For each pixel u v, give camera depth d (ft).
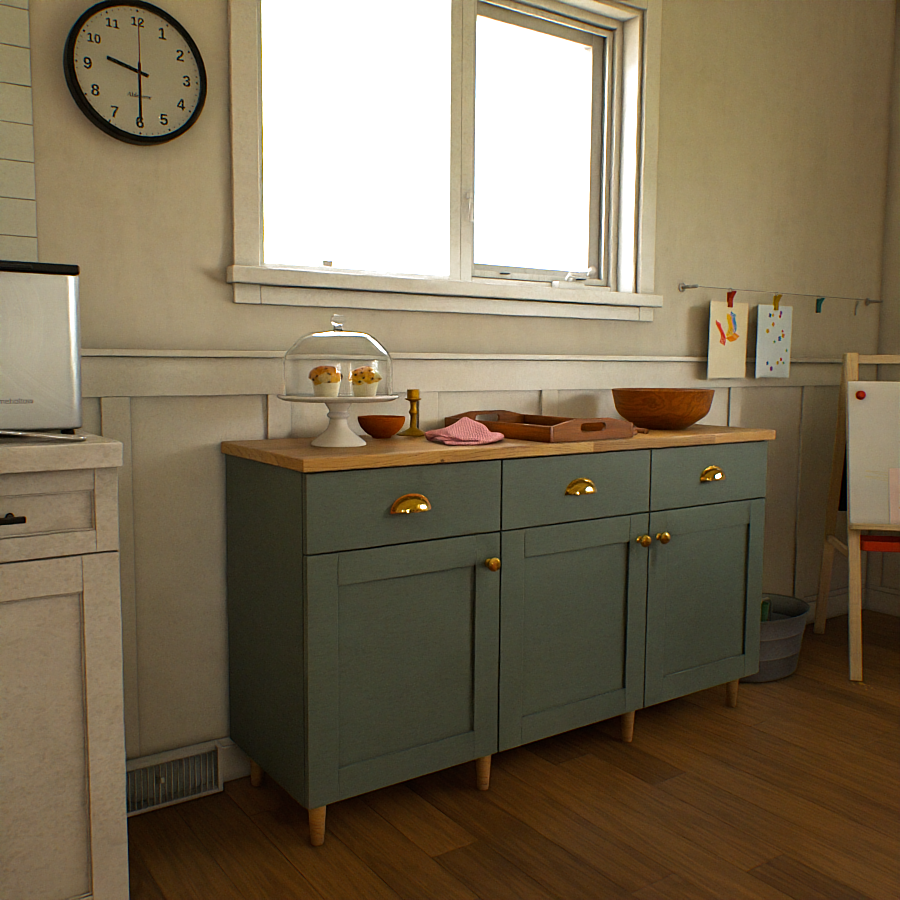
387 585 6.360
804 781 7.392
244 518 6.800
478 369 8.434
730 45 10.118
